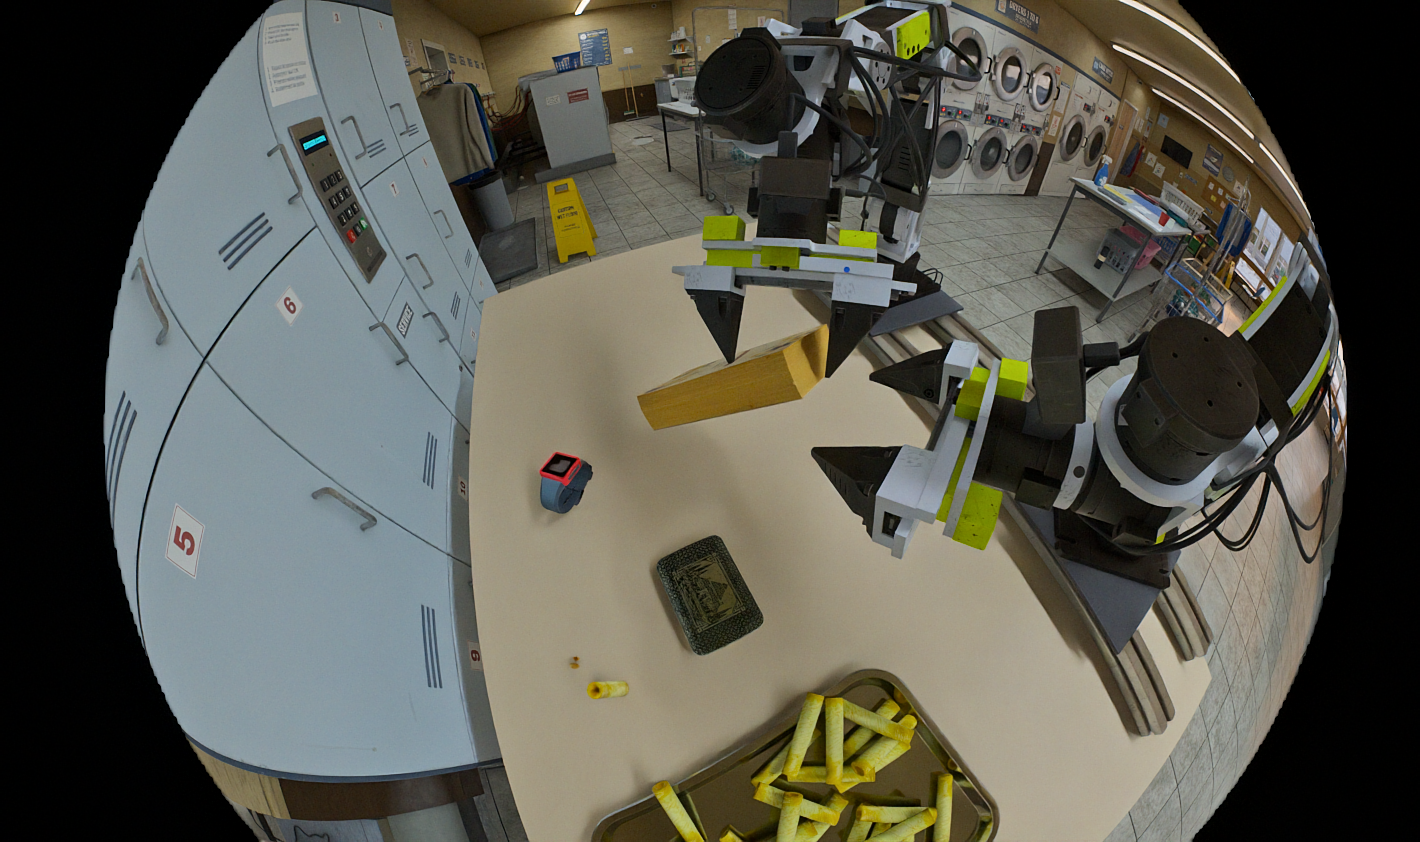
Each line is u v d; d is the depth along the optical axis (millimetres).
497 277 2574
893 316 577
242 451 226
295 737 152
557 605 373
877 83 219
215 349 193
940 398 269
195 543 129
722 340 319
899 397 532
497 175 2858
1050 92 2527
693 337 628
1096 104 2737
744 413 525
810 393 542
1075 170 3678
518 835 686
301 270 363
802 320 646
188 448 142
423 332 794
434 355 831
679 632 357
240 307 246
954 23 1852
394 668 360
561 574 395
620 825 237
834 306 266
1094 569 309
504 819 714
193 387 155
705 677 329
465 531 730
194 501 140
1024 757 240
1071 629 311
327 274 434
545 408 548
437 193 1027
